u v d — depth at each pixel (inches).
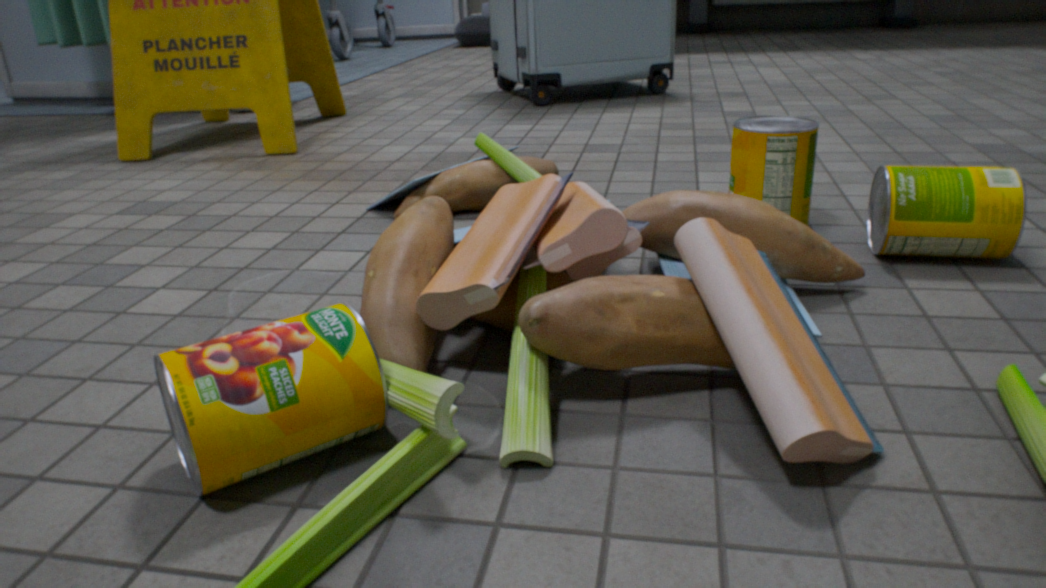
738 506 14.39
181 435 14.93
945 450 15.66
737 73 68.31
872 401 17.51
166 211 35.15
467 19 102.16
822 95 55.77
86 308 24.85
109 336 22.75
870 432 15.76
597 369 19.56
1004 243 23.79
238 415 14.45
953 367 18.75
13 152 50.38
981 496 14.35
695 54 83.52
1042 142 39.68
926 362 19.04
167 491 15.66
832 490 14.68
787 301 17.46
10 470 16.54
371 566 13.39
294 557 12.69
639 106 54.83
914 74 63.36
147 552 13.95
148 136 45.24
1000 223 23.47
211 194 37.59
